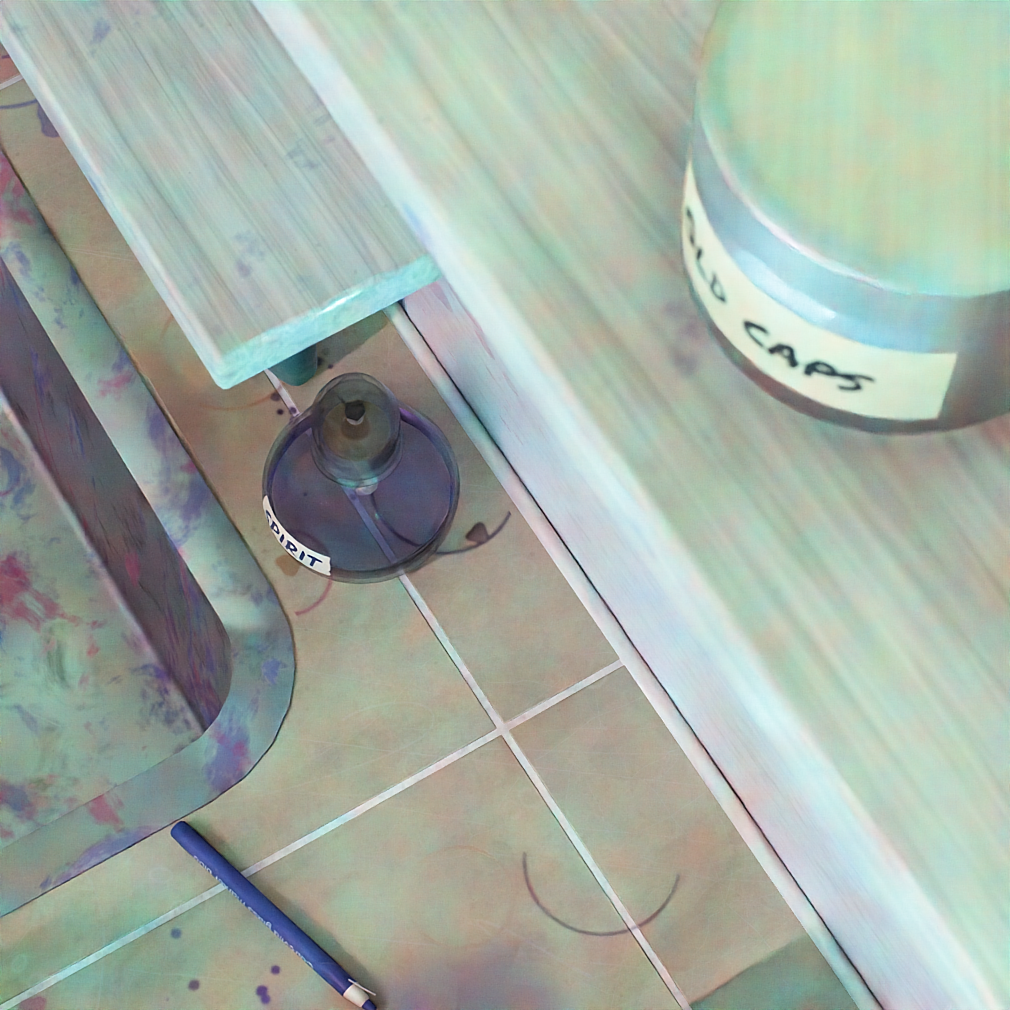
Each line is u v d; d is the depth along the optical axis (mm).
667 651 1074
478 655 1112
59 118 832
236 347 793
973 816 451
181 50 841
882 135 448
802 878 1059
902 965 994
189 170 821
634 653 1111
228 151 824
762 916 1063
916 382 463
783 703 461
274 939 1056
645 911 1064
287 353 809
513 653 1113
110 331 1177
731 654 470
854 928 1028
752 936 1059
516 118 513
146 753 1264
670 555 475
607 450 482
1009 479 480
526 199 505
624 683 1108
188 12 848
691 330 493
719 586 470
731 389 487
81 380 1166
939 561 472
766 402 486
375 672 1108
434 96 515
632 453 481
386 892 1066
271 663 1108
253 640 1112
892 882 451
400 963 1053
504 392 1103
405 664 1110
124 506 1194
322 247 809
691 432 483
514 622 1119
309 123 829
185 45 842
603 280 497
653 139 511
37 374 1242
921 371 460
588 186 506
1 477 1328
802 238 438
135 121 829
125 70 837
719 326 483
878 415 475
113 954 1052
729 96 450
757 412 485
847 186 443
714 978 1052
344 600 1123
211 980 1048
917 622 467
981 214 441
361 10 524
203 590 1122
